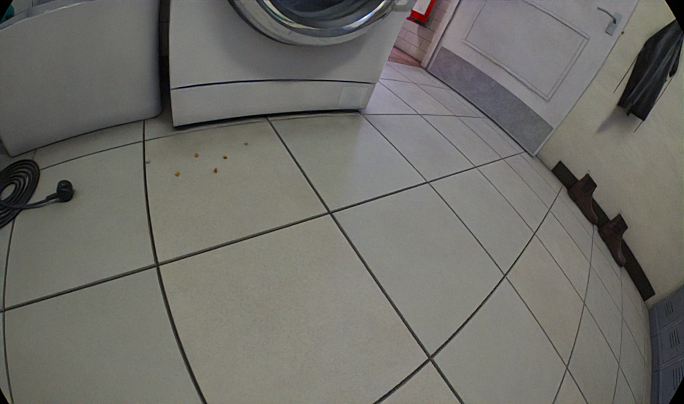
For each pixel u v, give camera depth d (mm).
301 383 291
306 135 656
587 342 470
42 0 248
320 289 396
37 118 296
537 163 1274
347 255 454
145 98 475
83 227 305
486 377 356
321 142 655
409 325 396
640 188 816
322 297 388
